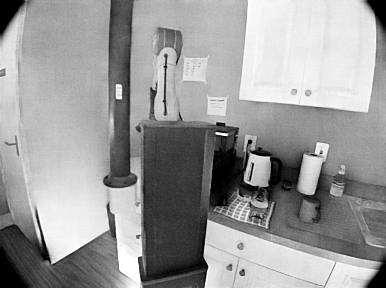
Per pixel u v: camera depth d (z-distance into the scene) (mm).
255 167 1090
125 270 1337
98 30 1496
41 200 1325
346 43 753
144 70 1694
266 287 822
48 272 1348
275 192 1109
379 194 1009
